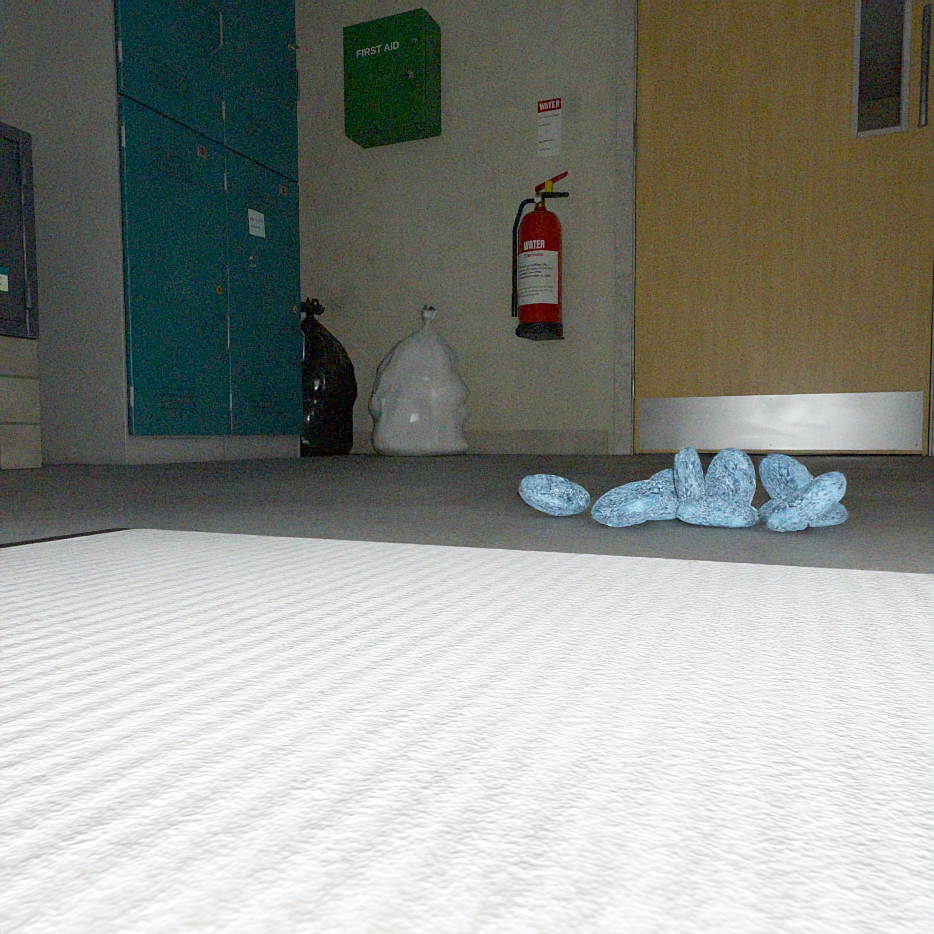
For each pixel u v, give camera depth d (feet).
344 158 10.204
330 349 9.361
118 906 0.363
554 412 9.250
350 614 0.947
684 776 0.495
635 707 0.620
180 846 0.415
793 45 8.034
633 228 8.766
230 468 5.755
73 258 6.590
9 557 1.415
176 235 6.873
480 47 9.377
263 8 7.942
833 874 0.386
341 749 0.540
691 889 0.373
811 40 7.967
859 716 0.599
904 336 7.774
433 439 8.613
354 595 1.059
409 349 8.701
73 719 0.602
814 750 0.535
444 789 0.478
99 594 1.077
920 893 0.370
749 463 2.081
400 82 9.281
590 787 0.480
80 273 6.567
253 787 0.483
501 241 9.401
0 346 5.564
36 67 6.637
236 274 7.615
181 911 0.358
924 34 7.414
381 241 10.052
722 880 0.380
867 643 0.806
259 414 7.976
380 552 1.447
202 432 7.212
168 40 6.758
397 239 9.959
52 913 0.358
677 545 1.658
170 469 5.635
